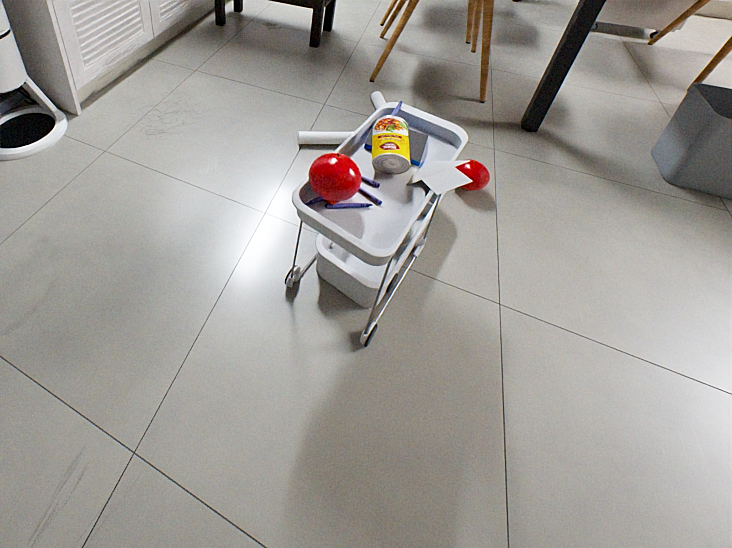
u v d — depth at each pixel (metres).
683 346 0.881
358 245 0.685
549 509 0.676
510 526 0.660
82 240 1.111
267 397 0.808
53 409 0.794
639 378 0.832
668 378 0.832
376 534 0.653
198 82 1.770
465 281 1.007
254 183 1.281
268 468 0.720
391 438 0.754
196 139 1.457
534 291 0.985
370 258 0.697
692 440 0.749
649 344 0.885
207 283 1.007
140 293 0.986
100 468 0.721
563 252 1.073
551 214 1.175
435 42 2.070
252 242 1.103
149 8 1.811
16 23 1.454
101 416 0.784
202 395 0.812
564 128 1.497
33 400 0.806
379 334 0.905
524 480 0.705
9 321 0.933
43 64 1.508
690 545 0.642
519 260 1.054
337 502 0.684
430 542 0.646
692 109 1.224
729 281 1.003
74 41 1.465
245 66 1.882
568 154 1.382
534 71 1.831
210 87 1.737
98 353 0.876
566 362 0.857
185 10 2.083
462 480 0.706
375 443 0.748
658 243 1.093
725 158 1.163
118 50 1.693
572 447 0.742
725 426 0.766
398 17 2.330
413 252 1.075
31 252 1.081
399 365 0.854
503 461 0.726
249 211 1.190
